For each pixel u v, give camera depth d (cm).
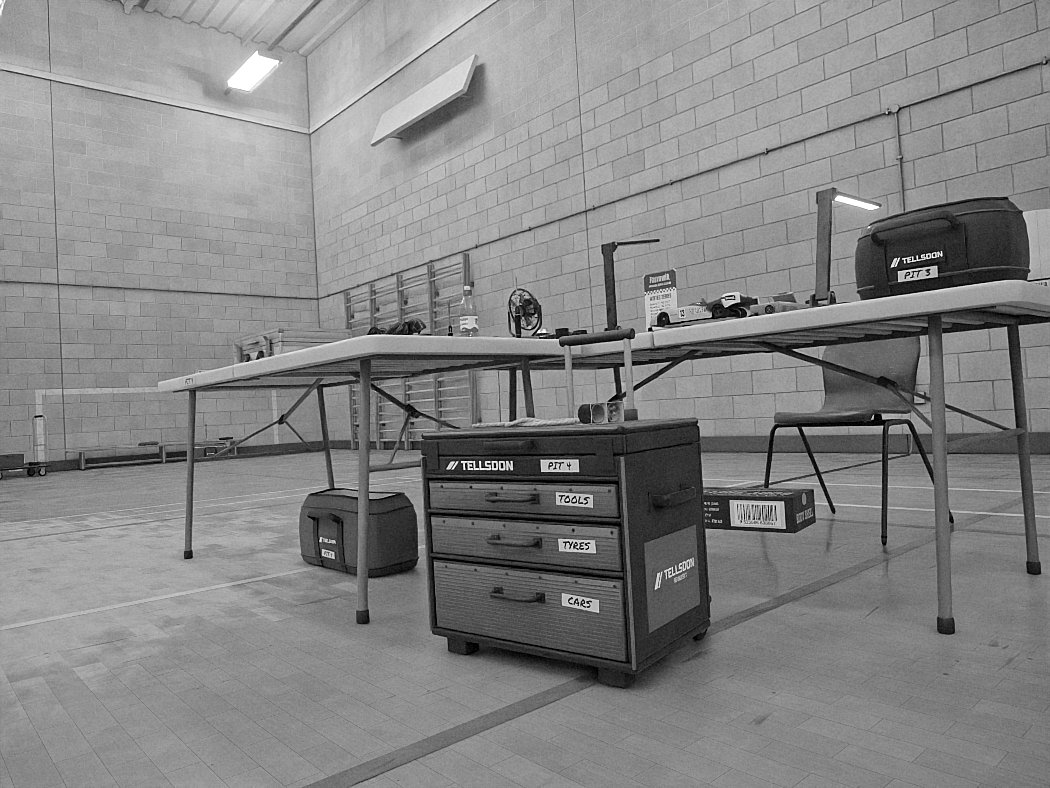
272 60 1146.7
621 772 107.4
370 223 1227.0
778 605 187.9
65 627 204.8
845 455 613.5
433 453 165.6
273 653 172.1
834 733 115.6
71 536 387.1
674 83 760.5
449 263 1063.9
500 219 975.8
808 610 182.3
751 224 699.4
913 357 285.5
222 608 217.2
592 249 853.8
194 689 151.0
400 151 1152.4
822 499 369.7
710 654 155.1
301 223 1363.4
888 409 269.2
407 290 1148.7
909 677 136.1
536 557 148.8
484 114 994.3
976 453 559.5
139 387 1167.8
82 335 1118.6
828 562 232.4
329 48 1317.6
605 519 138.6
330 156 1325.8
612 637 138.3
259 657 169.7
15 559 323.4
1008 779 98.8
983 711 120.0
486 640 157.5
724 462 613.4
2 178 1060.3
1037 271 185.8
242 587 243.9
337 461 946.6
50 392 1087.1
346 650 171.5
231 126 1285.9
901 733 114.2
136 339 1168.4
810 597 193.8
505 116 962.0
